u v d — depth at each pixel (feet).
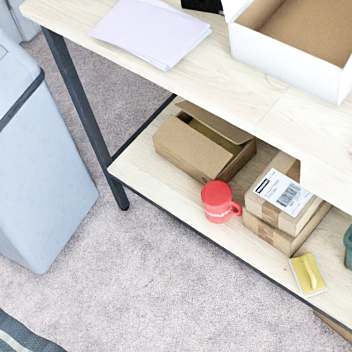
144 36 3.569
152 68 3.513
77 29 3.820
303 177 3.317
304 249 4.923
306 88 3.213
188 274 5.884
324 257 4.854
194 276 5.862
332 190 3.207
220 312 5.613
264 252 4.966
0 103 4.570
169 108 6.000
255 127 3.168
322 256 4.862
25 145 5.026
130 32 3.609
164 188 5.472
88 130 5.226
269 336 5.408
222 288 5.747
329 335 5.322
